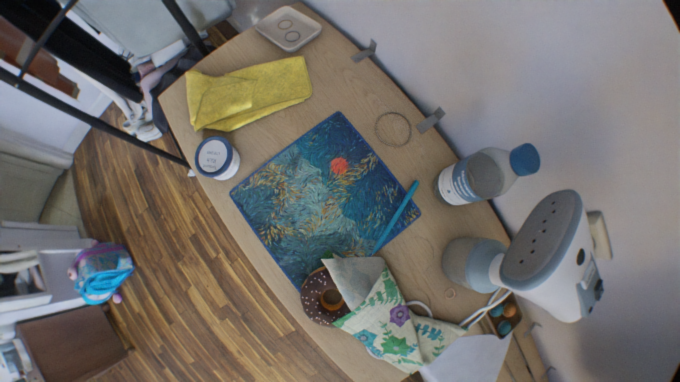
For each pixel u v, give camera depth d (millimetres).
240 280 1177
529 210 327
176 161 823
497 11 166
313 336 386
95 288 894
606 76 95
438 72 334
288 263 399
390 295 364
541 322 431
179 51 980
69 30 320
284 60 429
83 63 383
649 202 88
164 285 1174
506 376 449
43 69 195
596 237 184
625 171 117
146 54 526
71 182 1259
